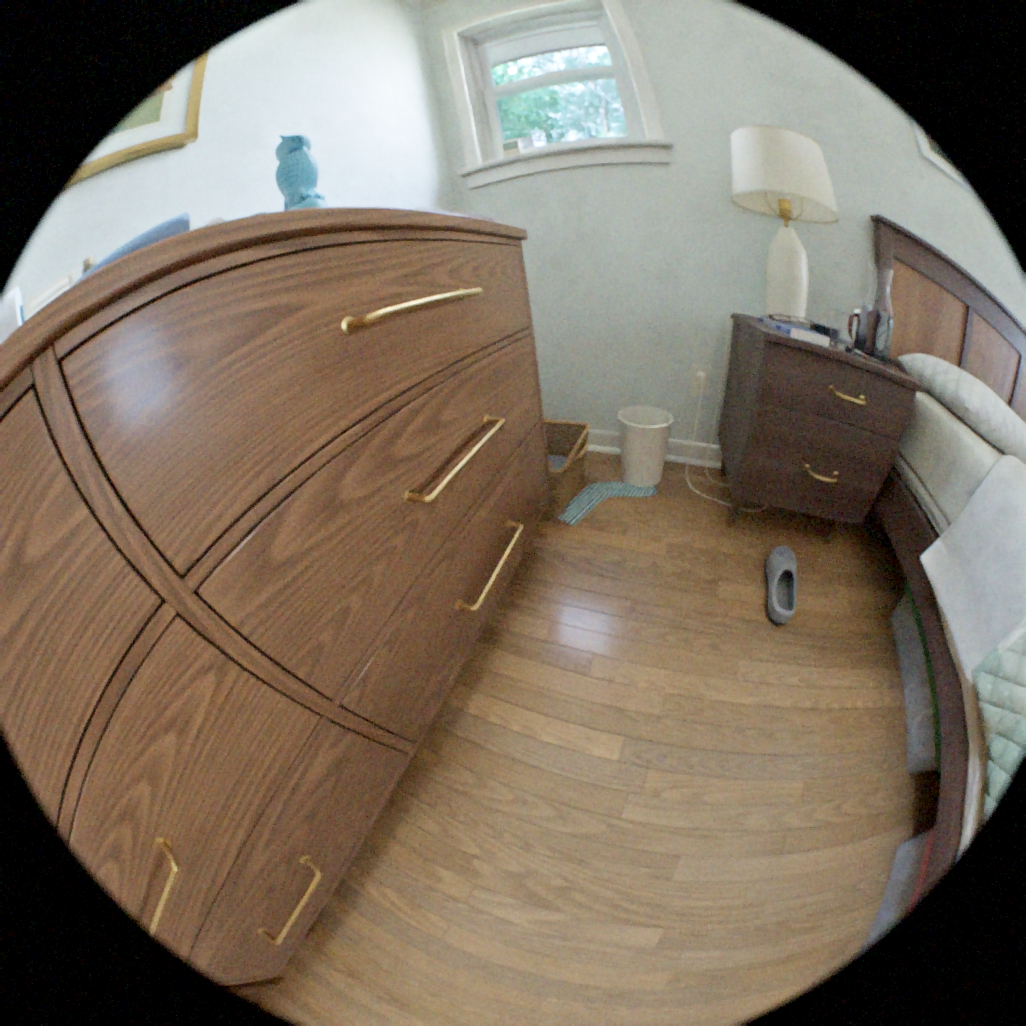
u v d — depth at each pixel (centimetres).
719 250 64.7
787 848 21.8
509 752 53.0
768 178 28.2
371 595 32.2
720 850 28.0
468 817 42.6
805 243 47.1
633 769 46.4
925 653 27.7
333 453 25.3
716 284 73.0
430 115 49.1
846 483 56.6
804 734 39.5
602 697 59.5
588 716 56.8
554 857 34.9
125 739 6.1
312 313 19.4
